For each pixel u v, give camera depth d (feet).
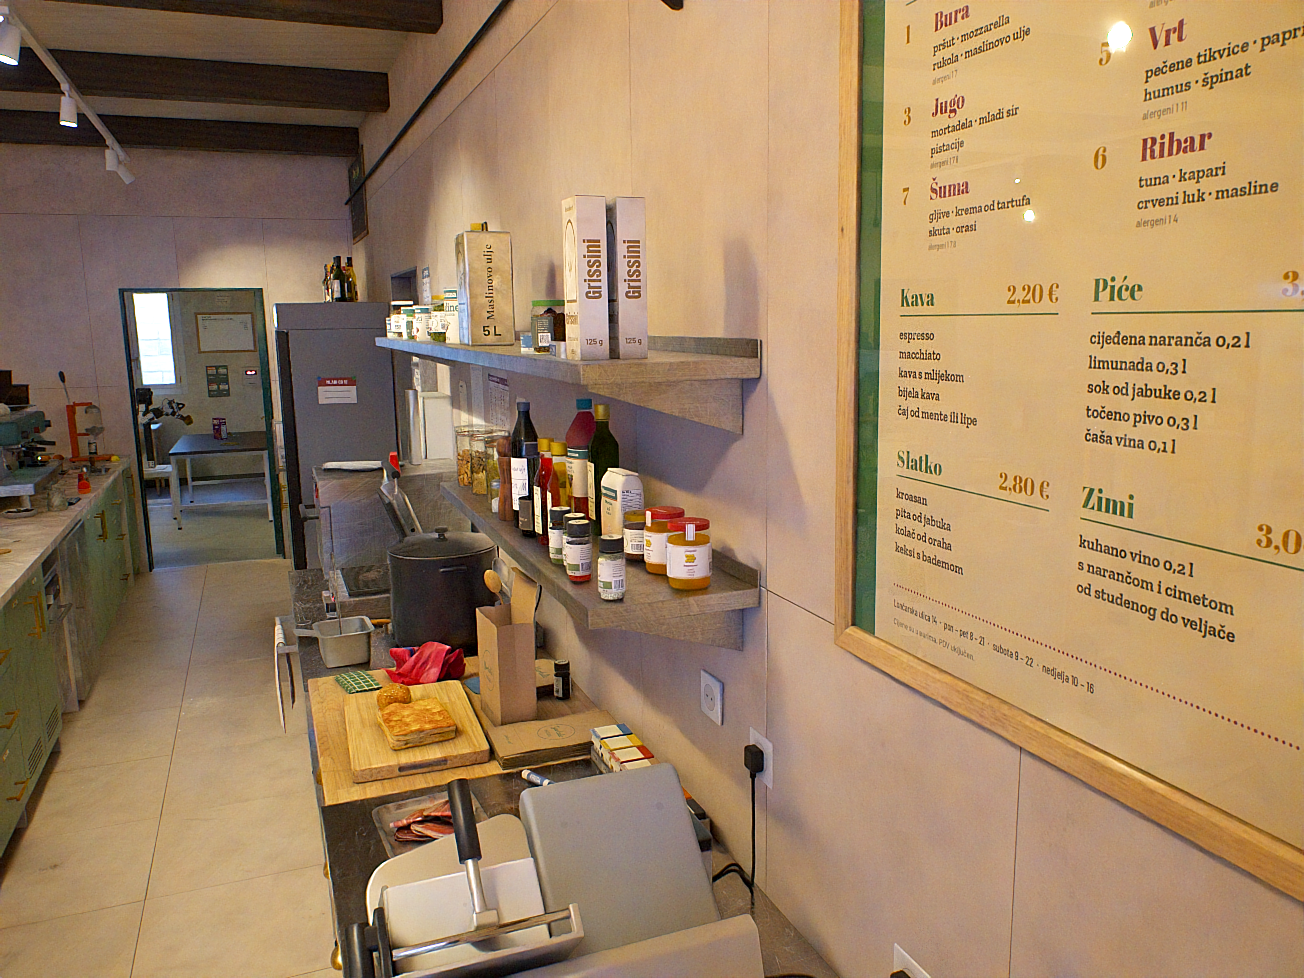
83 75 15.403
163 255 23.922
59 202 22.972
